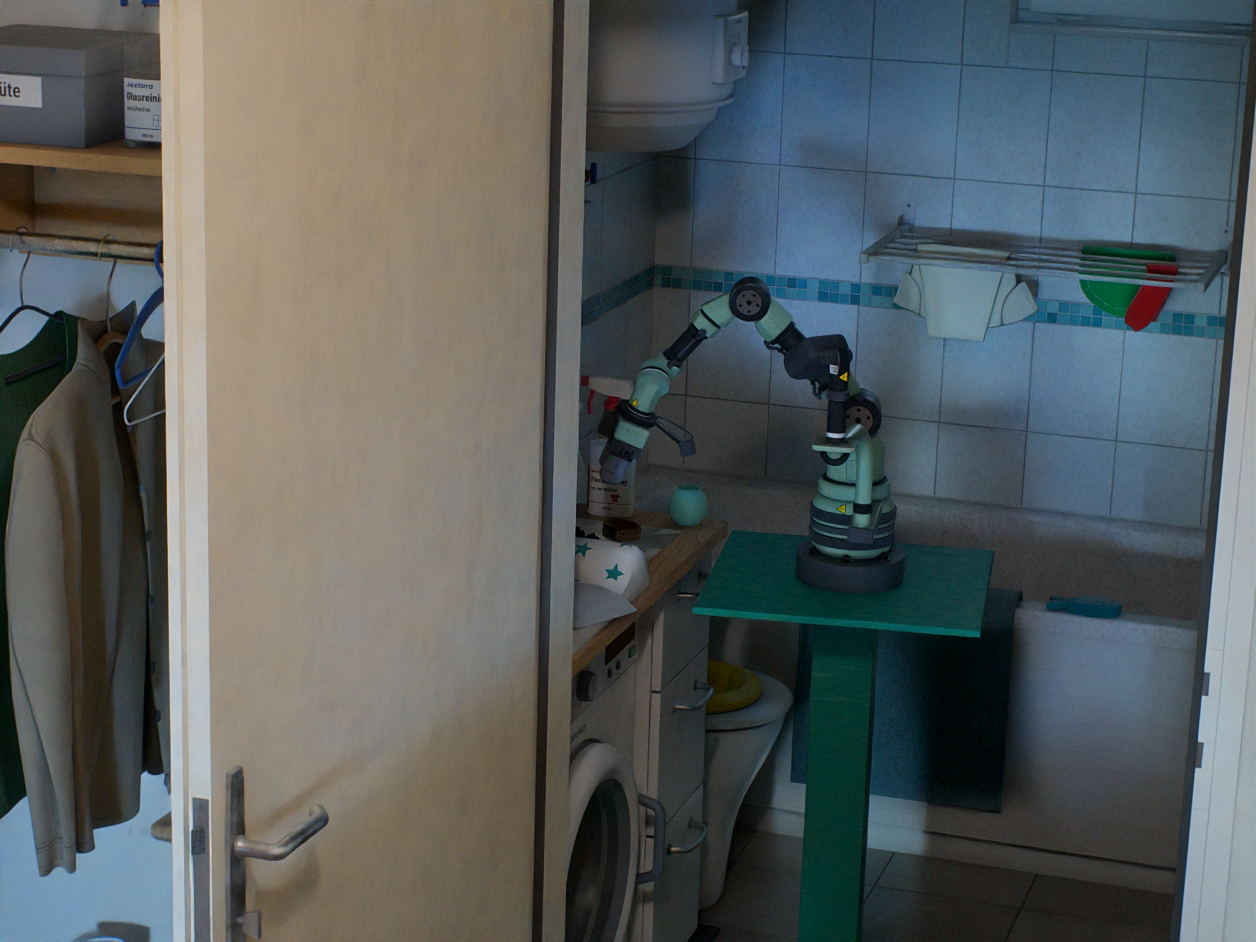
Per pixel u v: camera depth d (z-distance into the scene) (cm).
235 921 293.1
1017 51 586.2
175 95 266.4
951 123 594.5
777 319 430.2
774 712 517.6
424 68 314.8
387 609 323.2
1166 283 545.6
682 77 484.6
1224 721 347.1
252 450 285.2
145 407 362.9
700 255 620.1
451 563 340.1
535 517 366.0
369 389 311.0
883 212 604.2
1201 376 590.6
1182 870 356.4
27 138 351.7
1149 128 581.3
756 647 558.6
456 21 321.8
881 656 547.6
